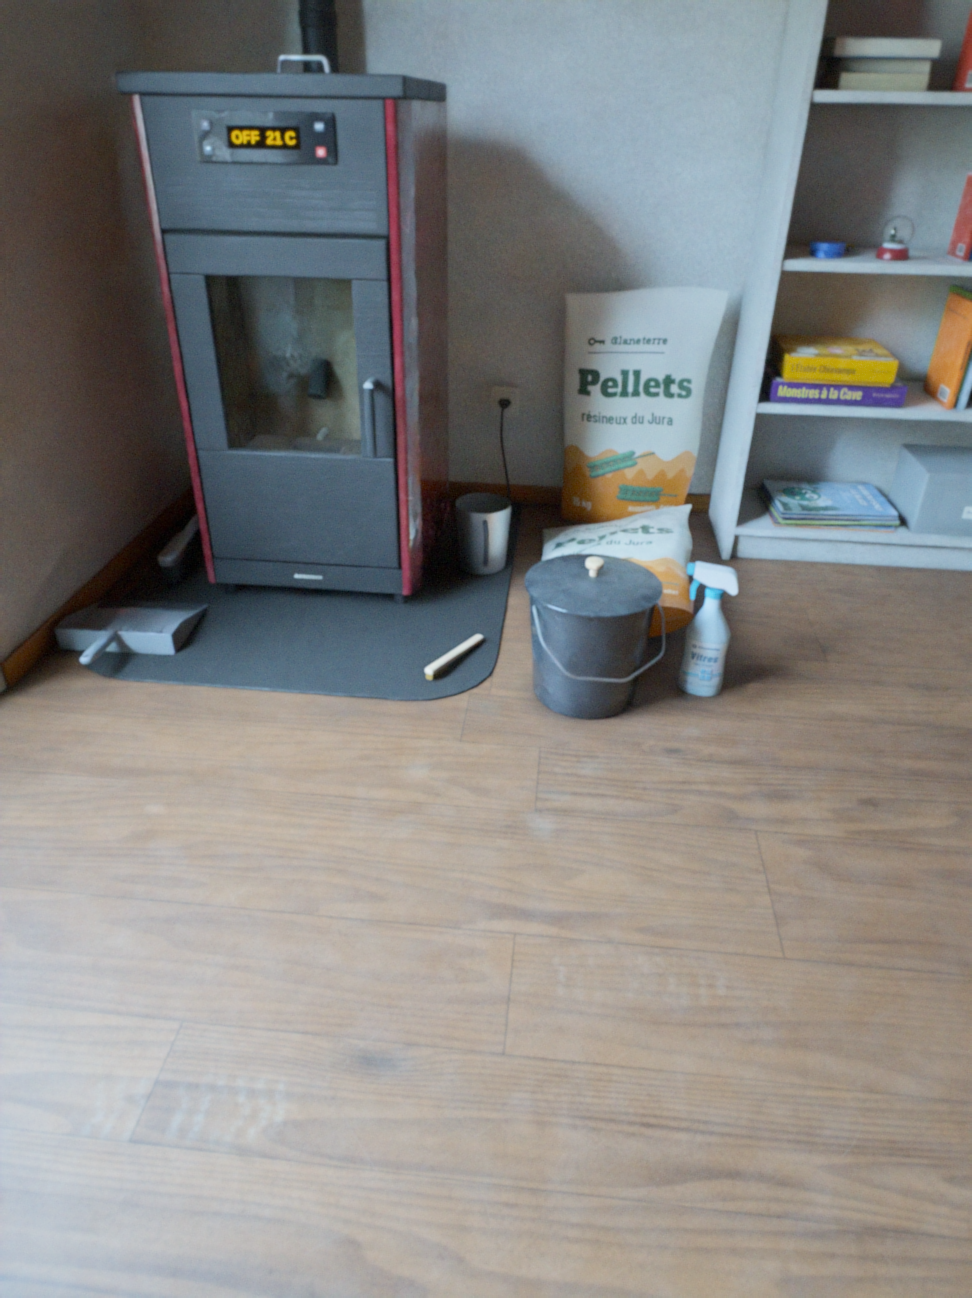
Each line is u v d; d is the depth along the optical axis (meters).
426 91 1.653
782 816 1.435
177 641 1.831
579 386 2.260
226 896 1.272
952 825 1.422
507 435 2.475
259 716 1.649
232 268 1.638
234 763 1.530
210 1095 1.016
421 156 1.646
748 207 2.125
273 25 2.035
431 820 1.414
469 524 2.083
